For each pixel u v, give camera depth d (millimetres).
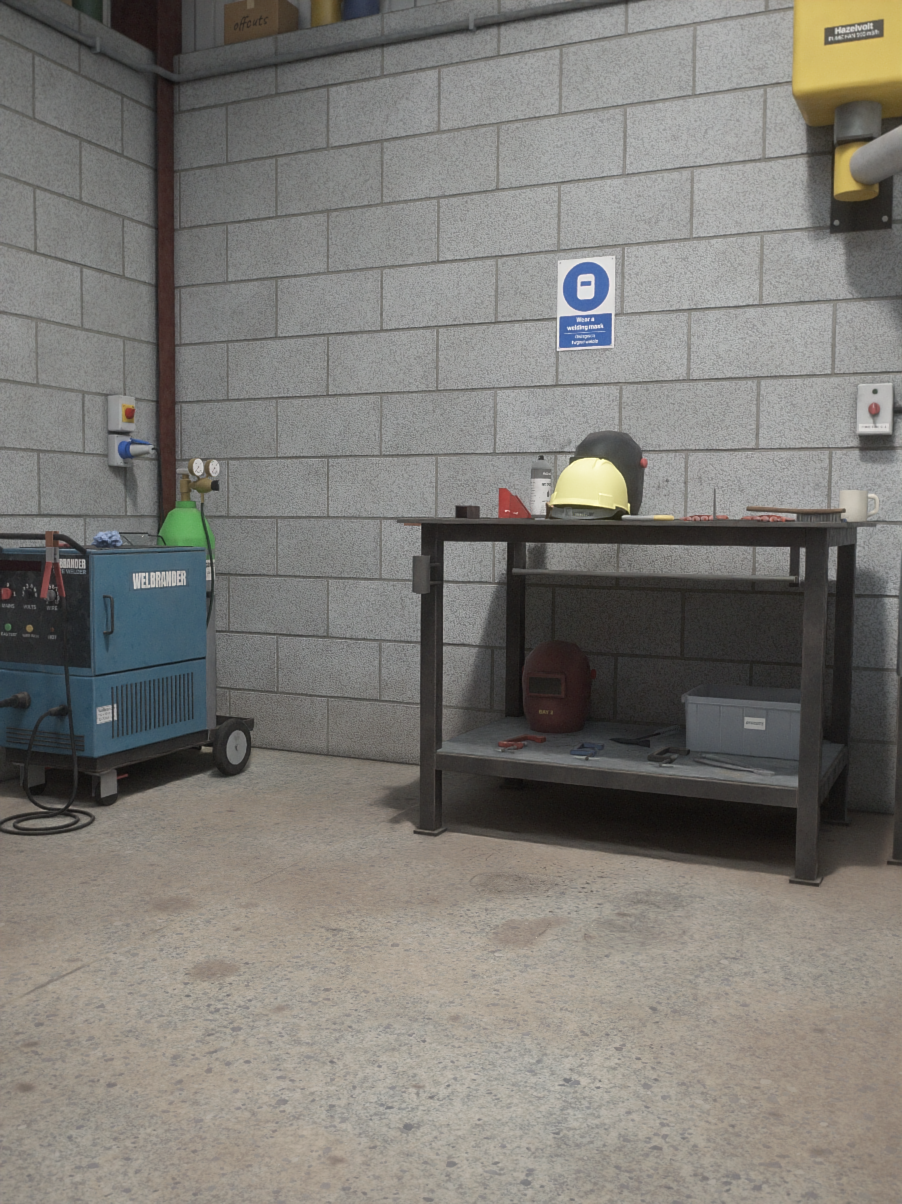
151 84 4489
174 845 3213
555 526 3125
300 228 4341
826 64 3253
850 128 3319
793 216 3601
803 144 3573
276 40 4335
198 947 2451
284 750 4529
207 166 4500
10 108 3861
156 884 2870
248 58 4387
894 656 3563
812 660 2867
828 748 3398
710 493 3767
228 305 4498
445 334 4122
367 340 4254
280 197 4369
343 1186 1573
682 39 3706
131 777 4047
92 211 4231
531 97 3930
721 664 3789
